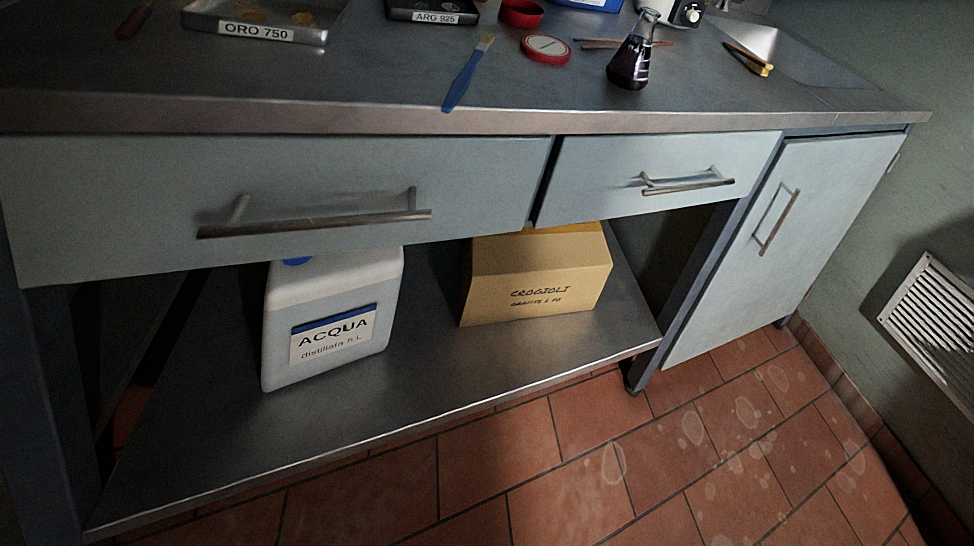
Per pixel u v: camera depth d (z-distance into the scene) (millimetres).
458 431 739
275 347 515
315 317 532
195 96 274
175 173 289
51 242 268
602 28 731
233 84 297
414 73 398
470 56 471
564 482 718
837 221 989
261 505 575
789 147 709
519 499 678
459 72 430
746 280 875
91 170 264
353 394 579
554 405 831
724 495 771
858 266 1071
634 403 883
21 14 284
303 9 430
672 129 523
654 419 864
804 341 1149
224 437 492
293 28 366
